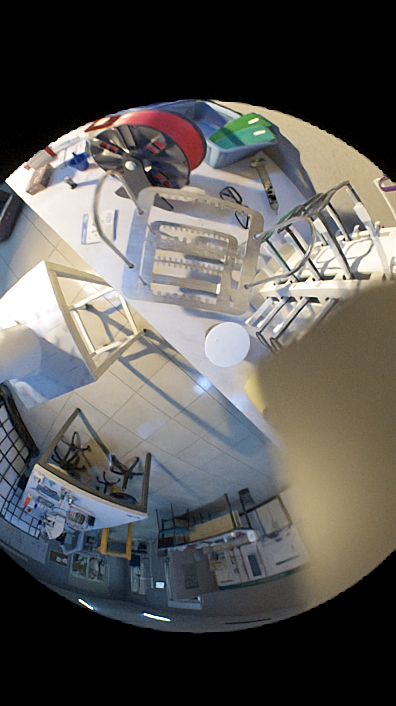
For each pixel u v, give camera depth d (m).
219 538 1.876
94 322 1.077
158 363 1.290
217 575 2.116
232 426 1.704
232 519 1.969
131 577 2.778
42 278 0.271
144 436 1.585
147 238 0.181
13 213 0.408
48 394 0.395
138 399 1.395
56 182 0.153
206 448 1.795
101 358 1.196
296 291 0.236
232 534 1.764
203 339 0.406
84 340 1.115
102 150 0.082
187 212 0.276
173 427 1.585
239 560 2.286
